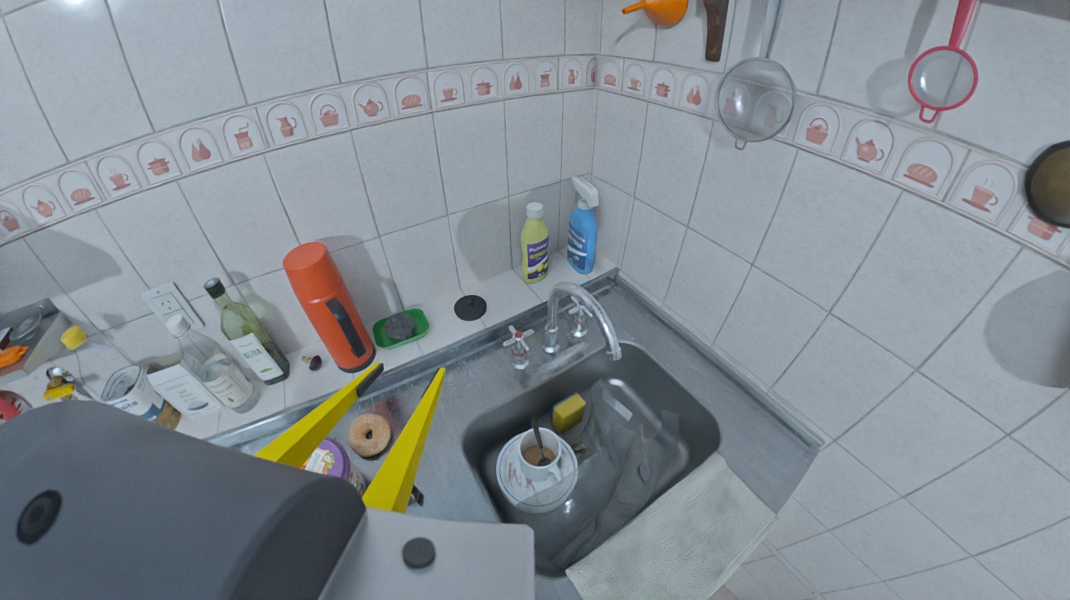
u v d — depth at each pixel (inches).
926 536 11.23
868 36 11.13
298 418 22.43
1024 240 7.37
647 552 15.04
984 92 7.68
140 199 15.59
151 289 17.91
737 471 18.30
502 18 22.53
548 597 13.68
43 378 14.73
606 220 34.60
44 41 9.26
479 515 17.70
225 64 15.36
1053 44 4.91
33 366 11.16
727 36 17.61
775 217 18.78
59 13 9.19
